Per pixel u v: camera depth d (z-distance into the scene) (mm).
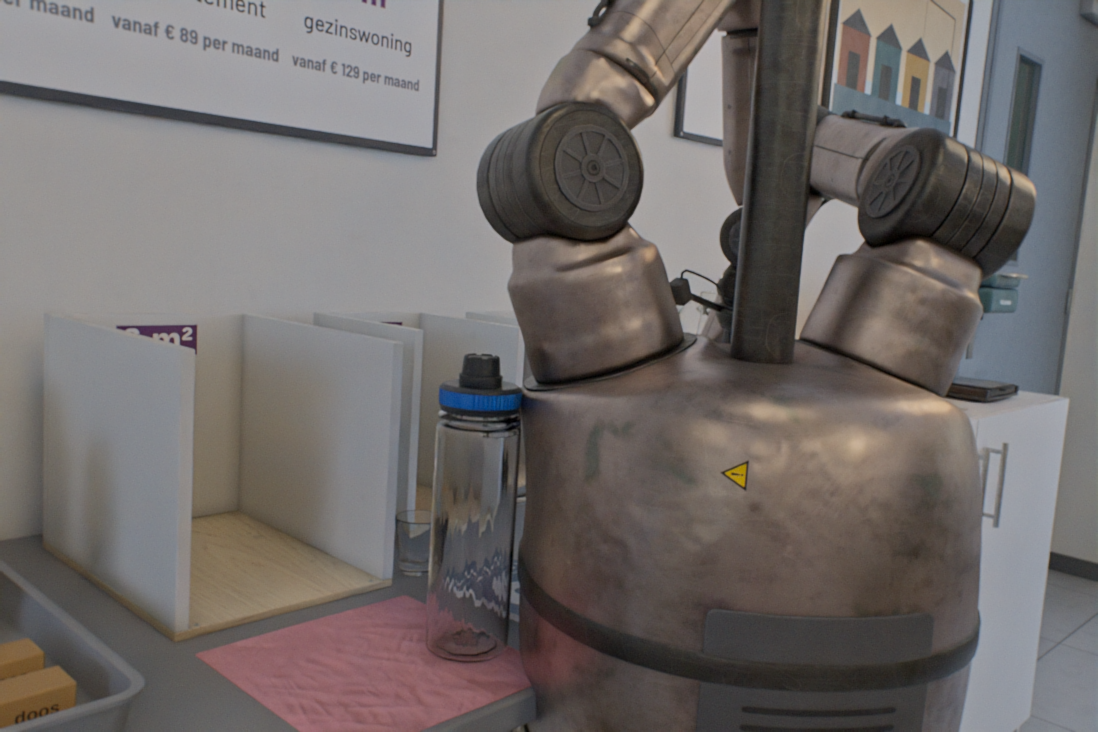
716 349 792
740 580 639
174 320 1086
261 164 1206
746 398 659
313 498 1052
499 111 1476
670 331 786
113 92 1056
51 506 1007
